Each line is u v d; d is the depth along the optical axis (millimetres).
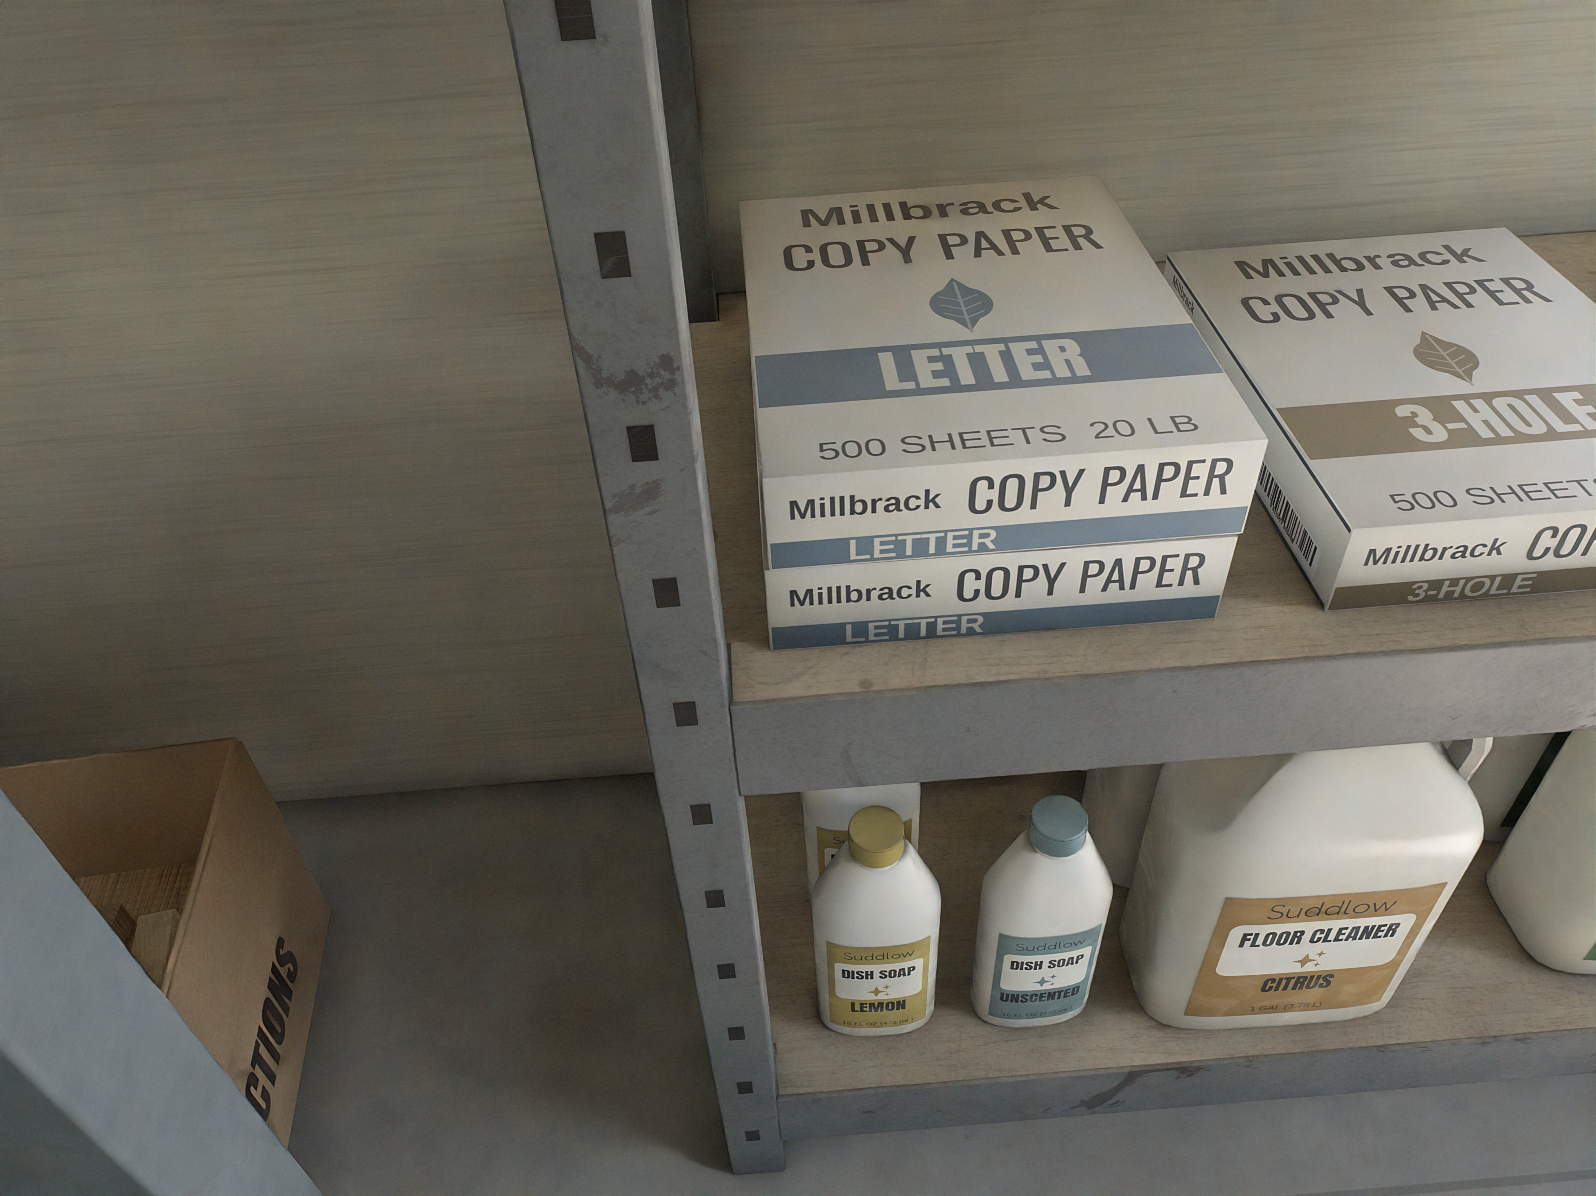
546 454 918
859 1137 908
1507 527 538
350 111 736
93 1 685
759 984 706
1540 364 625
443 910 1076
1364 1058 824
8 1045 302
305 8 695
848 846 730
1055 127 771
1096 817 917
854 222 670
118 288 804
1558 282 687
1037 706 553
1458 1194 858
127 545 951
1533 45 755
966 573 538
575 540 977
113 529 940
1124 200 807
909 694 542
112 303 811
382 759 1144
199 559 965
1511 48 755
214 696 1072
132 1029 357
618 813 1149
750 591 598
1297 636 557
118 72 712
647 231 384
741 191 786
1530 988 846
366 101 732
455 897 1086
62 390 854
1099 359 550
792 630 556
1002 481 503
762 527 553
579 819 1145
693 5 707
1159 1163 884
